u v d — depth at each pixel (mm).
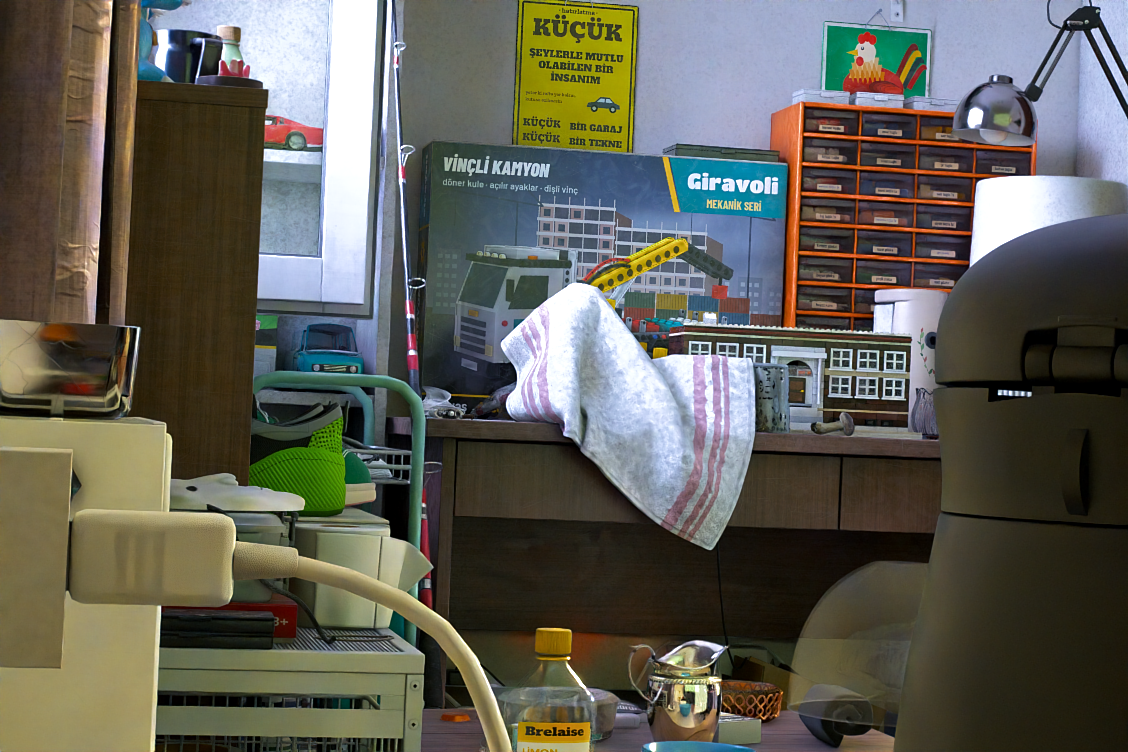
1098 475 310
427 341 3583
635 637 3778
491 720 405
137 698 1004
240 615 2041
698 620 3745
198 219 2380
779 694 2487
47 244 1551
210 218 2382
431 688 2838
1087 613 308
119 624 1003
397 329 3707
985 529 322
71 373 1023
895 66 3874
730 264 3681
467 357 3595
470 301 3597
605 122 3774
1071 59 3941
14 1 1563
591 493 3145
